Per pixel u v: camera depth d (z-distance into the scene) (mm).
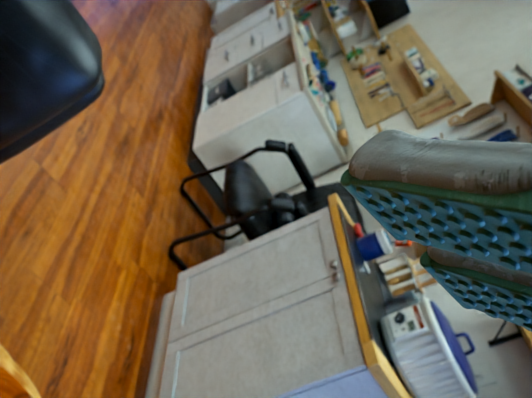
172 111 3514
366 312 1628
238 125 3168
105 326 1952
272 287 1959
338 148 3277
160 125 3224
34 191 1916
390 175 88
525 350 1927
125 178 2549
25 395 549
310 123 3171
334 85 4042
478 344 2028
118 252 2227
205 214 3272
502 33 3533
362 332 1578
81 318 1855
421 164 84
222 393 1712
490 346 1995
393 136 92
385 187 88
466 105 3143
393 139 92
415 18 4367
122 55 3157
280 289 1918
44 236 1861
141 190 2643
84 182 2222
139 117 2997
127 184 2542
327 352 1617
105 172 2407
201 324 2002
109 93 2786
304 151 3284
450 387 1653
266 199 2808
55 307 1765
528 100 2639
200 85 4330
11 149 639
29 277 1718
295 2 5930
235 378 1730
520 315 105
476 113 2951
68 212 2039
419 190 82
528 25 3446
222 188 3433
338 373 1536
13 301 1619
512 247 78
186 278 2276
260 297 1942
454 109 3156
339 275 1791
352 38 4734
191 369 1864
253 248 2187
